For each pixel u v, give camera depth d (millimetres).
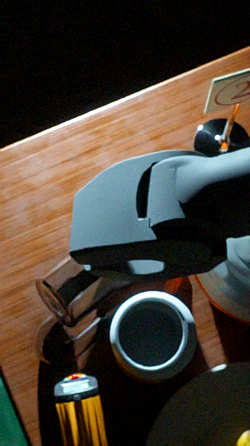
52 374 907
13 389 902
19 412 895
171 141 991
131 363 798
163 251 623
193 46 1857
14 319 924
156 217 615
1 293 933
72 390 773
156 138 992
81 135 991
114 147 987
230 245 810
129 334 808
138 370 796
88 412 752
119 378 908
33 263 944
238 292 804
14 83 1821
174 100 1007
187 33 1866
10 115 1799
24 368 909
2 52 1843
